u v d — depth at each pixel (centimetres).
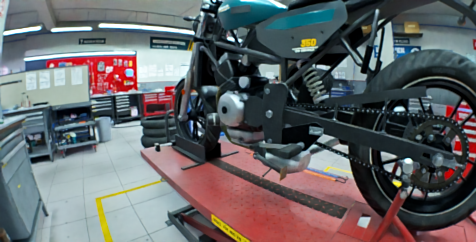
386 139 43.9
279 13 63.1
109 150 281.9
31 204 73.9
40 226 84.8
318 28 53.9
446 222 31.4
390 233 49.2
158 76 630.1
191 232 120.5
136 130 428.4
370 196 53.1
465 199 27.9
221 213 73.2
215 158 133.9
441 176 33.7
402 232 32.3
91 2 325.3
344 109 55.6
